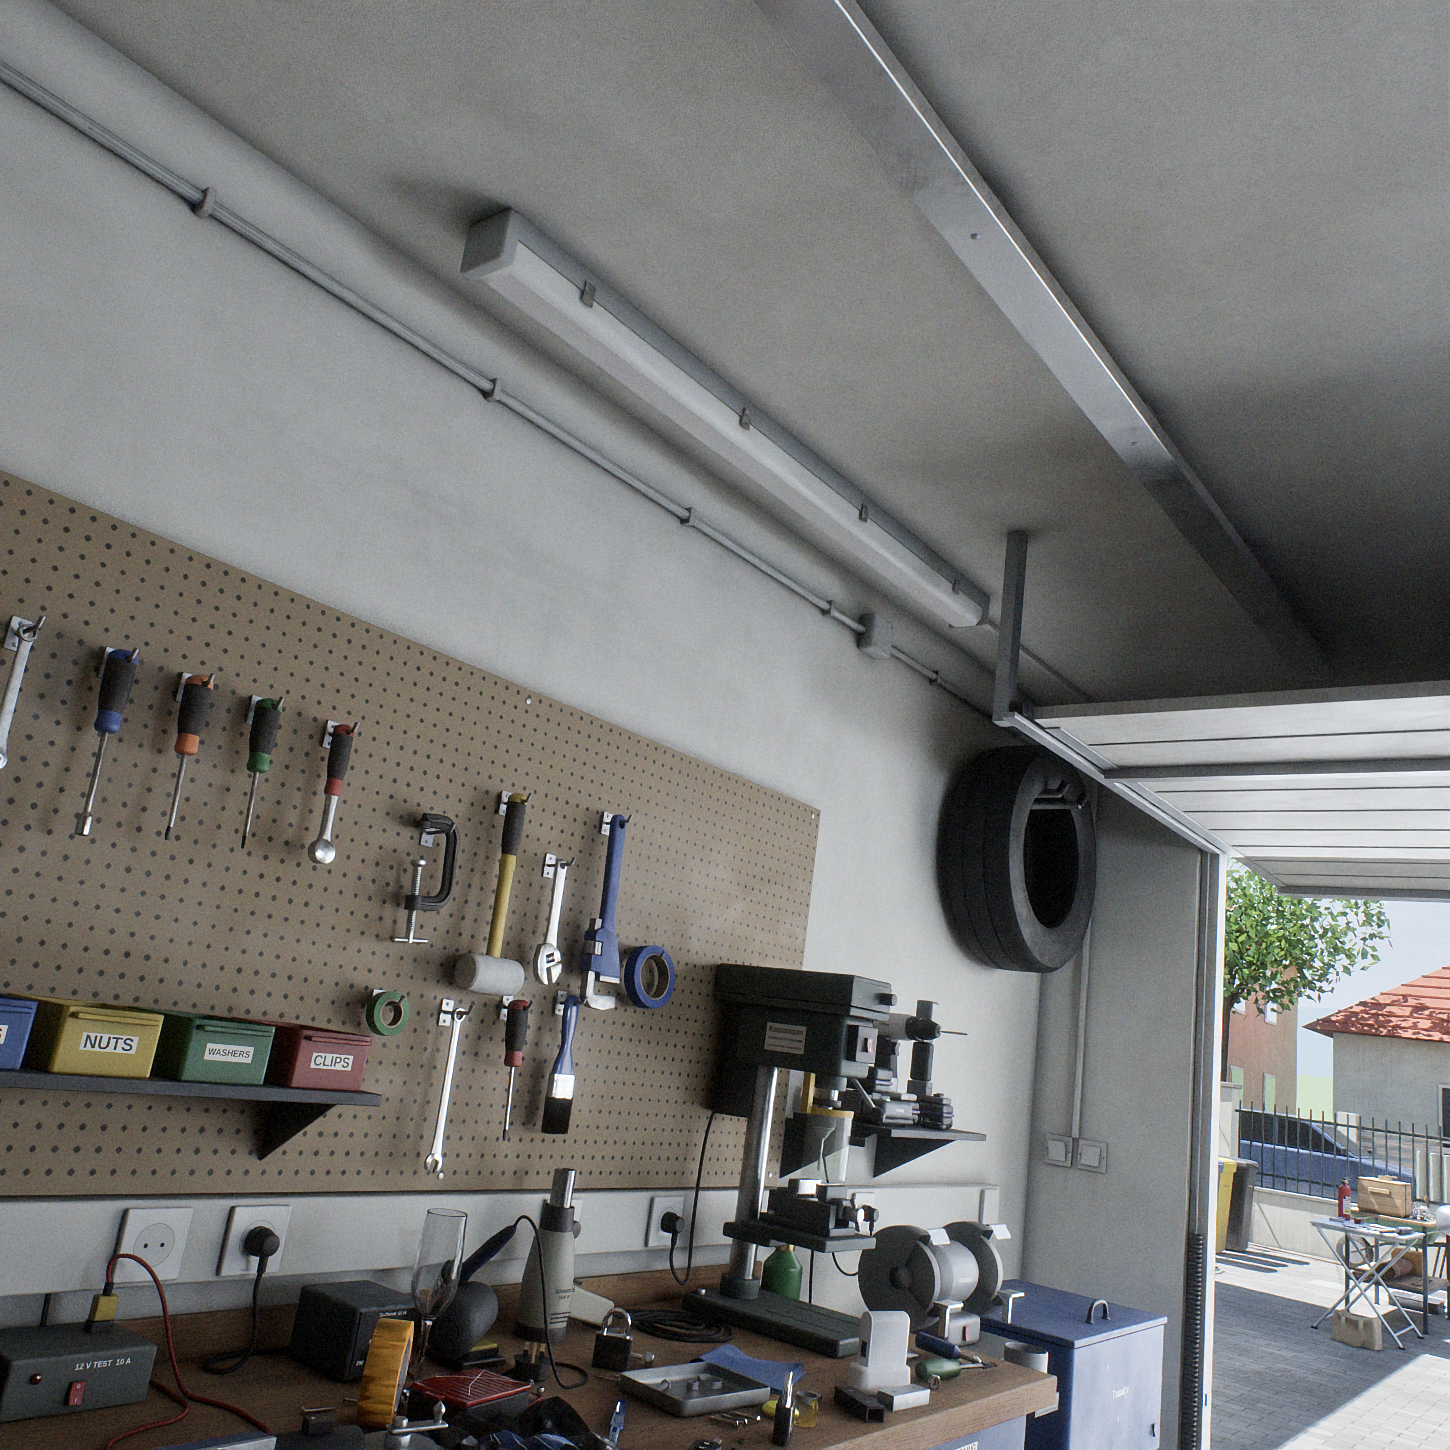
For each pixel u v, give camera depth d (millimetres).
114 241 1539
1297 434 2055
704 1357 1780
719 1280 2356
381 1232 1721
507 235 1741
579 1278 2066
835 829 2788
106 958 1461
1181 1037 3339
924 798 3127
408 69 1519
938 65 1401
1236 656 3099
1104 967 3524
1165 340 1850
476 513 1988
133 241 1559
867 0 1328
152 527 1558
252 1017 1605
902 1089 2963
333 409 1782
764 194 1654
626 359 1959
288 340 1729
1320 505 2281
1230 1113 13674
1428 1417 6156
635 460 2307
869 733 2929
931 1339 2082
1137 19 1305
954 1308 2441
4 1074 1207
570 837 2085
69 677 1444
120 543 1501
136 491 1544
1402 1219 8995
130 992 1481
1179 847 3491
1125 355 1902
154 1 1467
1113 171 1526
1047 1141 3474
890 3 1328
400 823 1808
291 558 1715
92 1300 1385
